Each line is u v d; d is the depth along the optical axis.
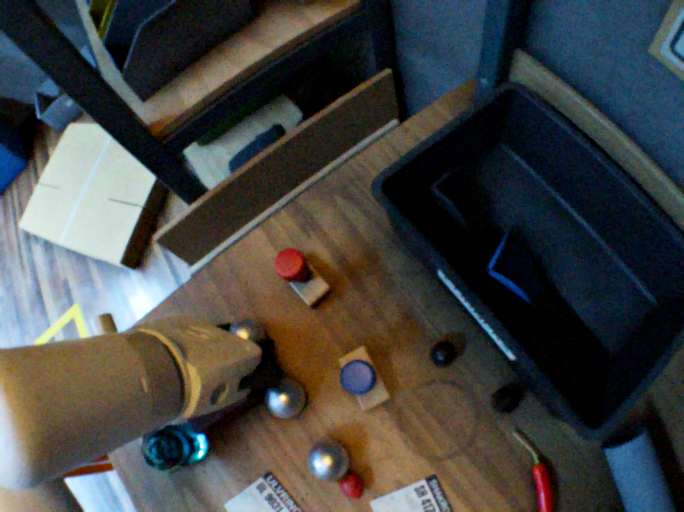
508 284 0.344
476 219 0.437
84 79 0.369
